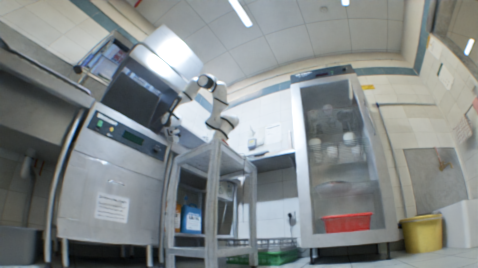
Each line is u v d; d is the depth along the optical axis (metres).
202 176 1.079
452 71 0.739
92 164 0.412
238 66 2.009
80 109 0.291
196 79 0.813
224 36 1.397
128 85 0.838
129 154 0.634
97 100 0.578
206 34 1.276
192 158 0.818
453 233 0.854
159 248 0.864
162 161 0.869
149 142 0.758
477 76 0.454
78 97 0.217
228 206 1.909
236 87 2.314
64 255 0.242
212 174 0.716
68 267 0.251
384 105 1.515
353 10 0.992
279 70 2.092
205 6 0.797
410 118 1.403
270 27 1.369
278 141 1.832
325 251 1.495
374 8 0.865
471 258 0.462
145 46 0.445
